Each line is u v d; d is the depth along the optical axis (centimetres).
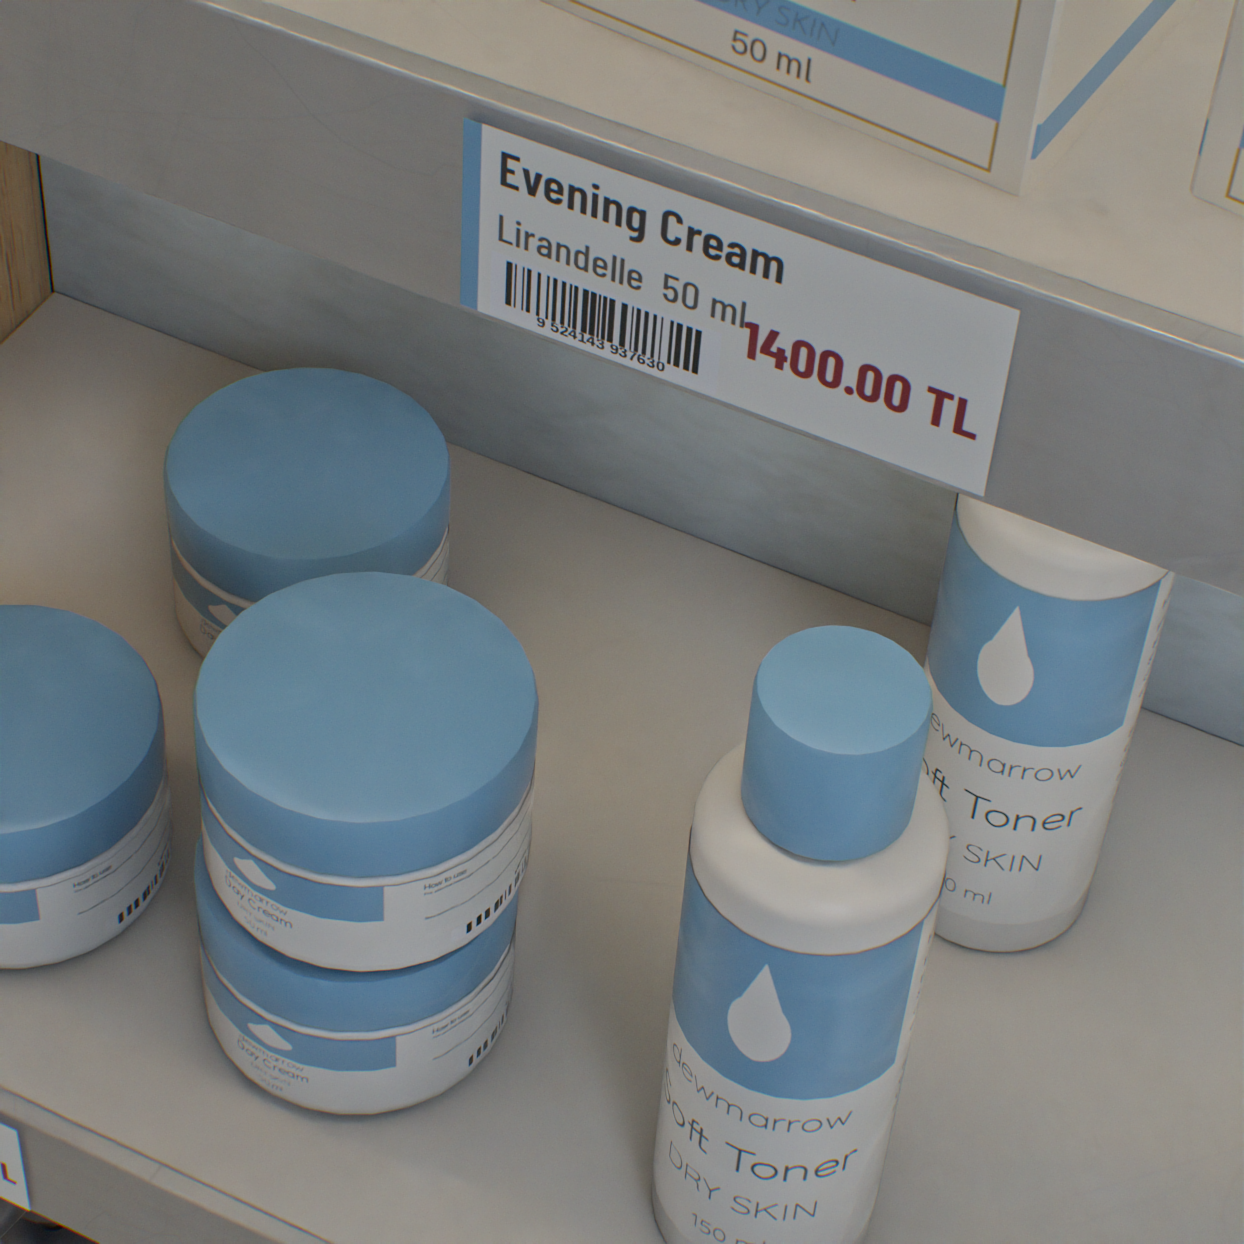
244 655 55.6
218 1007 59.4
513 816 55.6
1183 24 38.1
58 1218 61.4
